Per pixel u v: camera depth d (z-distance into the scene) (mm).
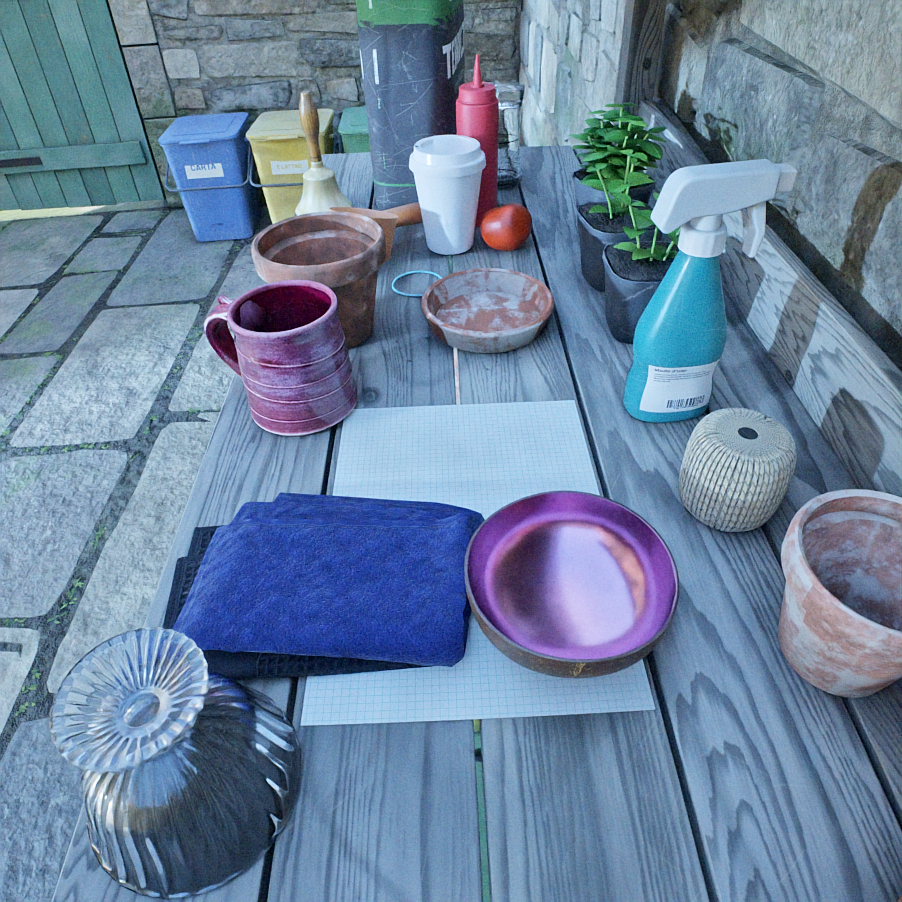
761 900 311
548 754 370
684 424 578
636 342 546
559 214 919
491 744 375
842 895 311
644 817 343
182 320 2379
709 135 887
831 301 556
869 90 531
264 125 2642
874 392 489
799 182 667
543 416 590
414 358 664
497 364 653
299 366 532
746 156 756
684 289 500
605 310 724
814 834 332
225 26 2677
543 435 571
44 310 2473
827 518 396
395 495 522
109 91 2813
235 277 2615
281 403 551
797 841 330
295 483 536
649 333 528
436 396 617
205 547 485
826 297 561
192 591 441
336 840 338
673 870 323
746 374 631
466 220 800
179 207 3187
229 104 2873
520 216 793
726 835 334
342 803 352
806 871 320
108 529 1637
